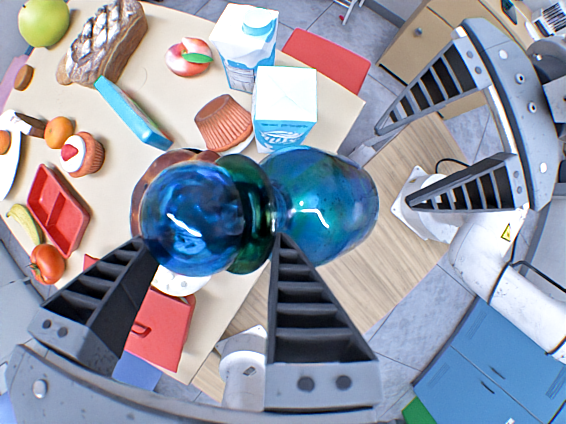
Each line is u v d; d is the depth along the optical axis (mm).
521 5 334
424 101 108
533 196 93
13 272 889
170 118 328
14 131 296
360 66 627
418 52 757
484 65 88
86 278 75
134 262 89
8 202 313
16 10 347
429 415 987
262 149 303
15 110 295
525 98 77
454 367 967
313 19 1001
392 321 1143
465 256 240
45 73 296
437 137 493
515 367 615
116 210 334
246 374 383
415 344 1168
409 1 796
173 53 281
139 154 330
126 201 334
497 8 334
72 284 71
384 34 1024
